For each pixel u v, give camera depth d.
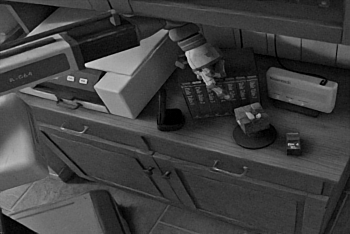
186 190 1.553
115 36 0.939
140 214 1.916
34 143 0.924
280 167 1.090
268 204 1.365
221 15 0.835
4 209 2.048
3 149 0.893
